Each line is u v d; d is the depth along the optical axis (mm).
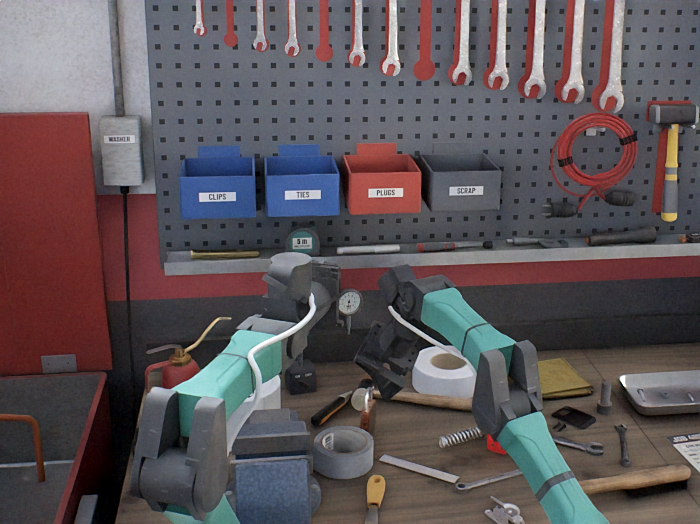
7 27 1846
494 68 1955
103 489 1934
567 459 1783
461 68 1941
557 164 2088
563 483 1336
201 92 1912
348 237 2056
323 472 1710
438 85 1990
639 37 2033
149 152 1964
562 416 1926
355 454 1700
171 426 1077
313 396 1990
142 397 2123
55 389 2016
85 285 1951
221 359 1164
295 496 1416
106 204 1981
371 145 2000
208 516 1084
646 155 2118
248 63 1910
